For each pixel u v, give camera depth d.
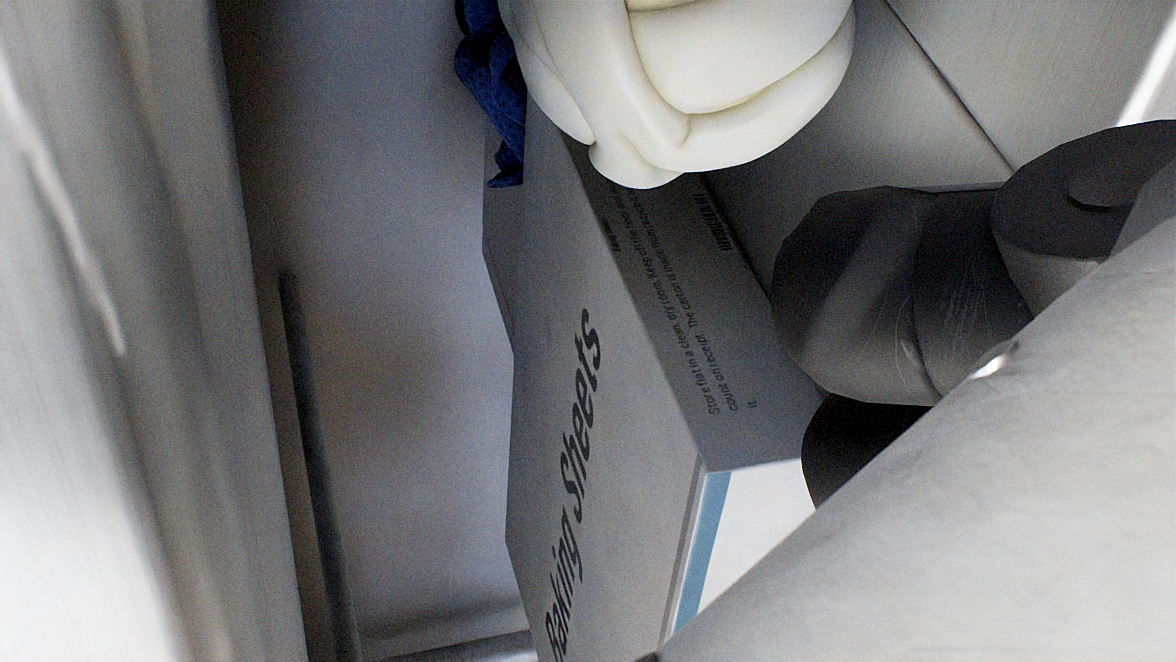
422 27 0.866
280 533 0.241
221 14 0.818
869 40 0.324
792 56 0.300
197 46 0.108
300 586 1.317
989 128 0.278
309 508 1.224
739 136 0.311
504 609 1.465
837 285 0.132
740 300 0.408
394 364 1.108
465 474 1.254
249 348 0.169
